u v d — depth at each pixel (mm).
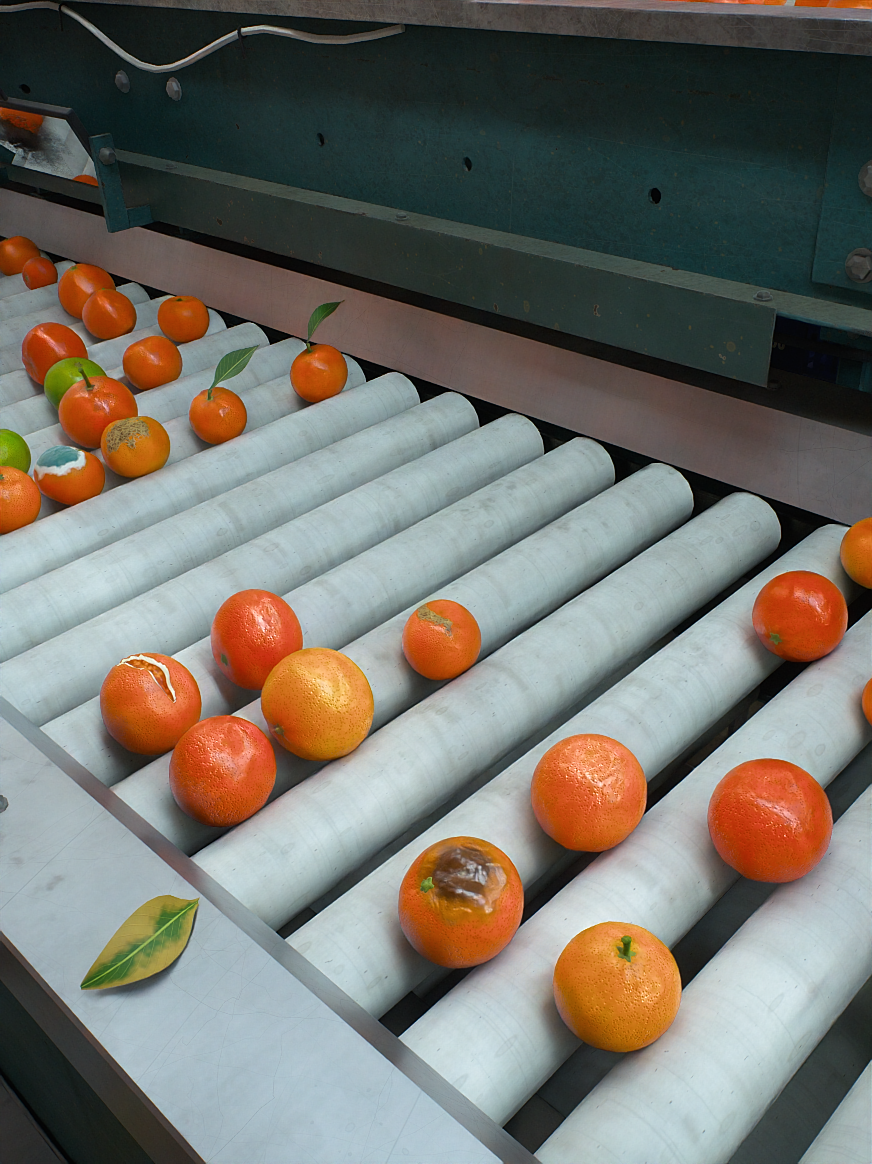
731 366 792
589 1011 448
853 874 526
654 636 746
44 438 987
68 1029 445
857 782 784
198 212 1175
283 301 1169
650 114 796
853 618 929
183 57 1145
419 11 855
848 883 521
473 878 486
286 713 595
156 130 1234
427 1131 387
